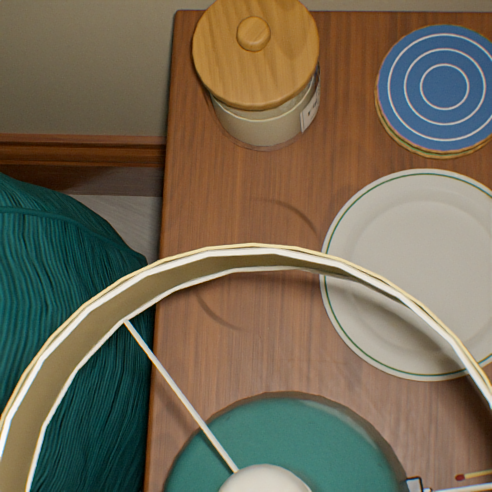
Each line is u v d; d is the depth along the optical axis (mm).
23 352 891
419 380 779
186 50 868
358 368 801
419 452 784
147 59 1059
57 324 924
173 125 855
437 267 804
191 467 646
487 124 819
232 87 750
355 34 857
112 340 1016
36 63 1083
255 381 806
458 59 832
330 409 662
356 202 812
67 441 953
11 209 911
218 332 816
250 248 434
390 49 840
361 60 852
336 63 854
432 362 782
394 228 814
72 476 976
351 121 842
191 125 854
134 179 1363
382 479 639
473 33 836
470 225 808
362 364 801
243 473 483
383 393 795
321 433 638
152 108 1184
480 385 413
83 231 1025
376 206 812
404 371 781
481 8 920
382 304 802
